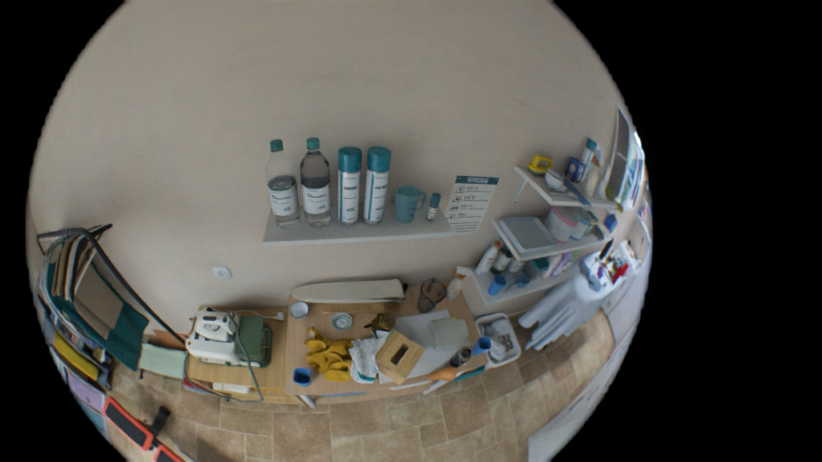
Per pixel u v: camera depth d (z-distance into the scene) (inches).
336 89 22.46
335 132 25.82
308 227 28.98
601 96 17.12
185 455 35.08
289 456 42.56
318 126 25.18
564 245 31.26
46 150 14.92
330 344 37.07
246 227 34.09
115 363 52.00
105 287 34.02
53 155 17.14
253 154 26.68
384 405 55.04
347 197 26.48
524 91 21.42
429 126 25.68
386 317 36.22
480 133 26.16
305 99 22.96
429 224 29.45
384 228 28.85
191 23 14.67
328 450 44.73
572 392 39.86
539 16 12.17
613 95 14.48
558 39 13.68
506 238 33.06
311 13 16.52
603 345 47.39
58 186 21.91
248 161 27.21
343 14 16.80
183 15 13.57
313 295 40.00
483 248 41.75
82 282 26.59
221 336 34.59
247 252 37.61
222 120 23.31
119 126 20.31
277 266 40.35
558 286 47.14
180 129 23.00
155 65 16.78
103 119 18.66
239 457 39.91
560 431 21.00
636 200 36.45
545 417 38.01
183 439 39.68
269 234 28.02
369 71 21.24
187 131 23.36
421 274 45.15
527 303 66.81
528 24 14.16
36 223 24.17
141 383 50.25
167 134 23.03
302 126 25.02
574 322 44.70
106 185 25.52
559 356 54.89
